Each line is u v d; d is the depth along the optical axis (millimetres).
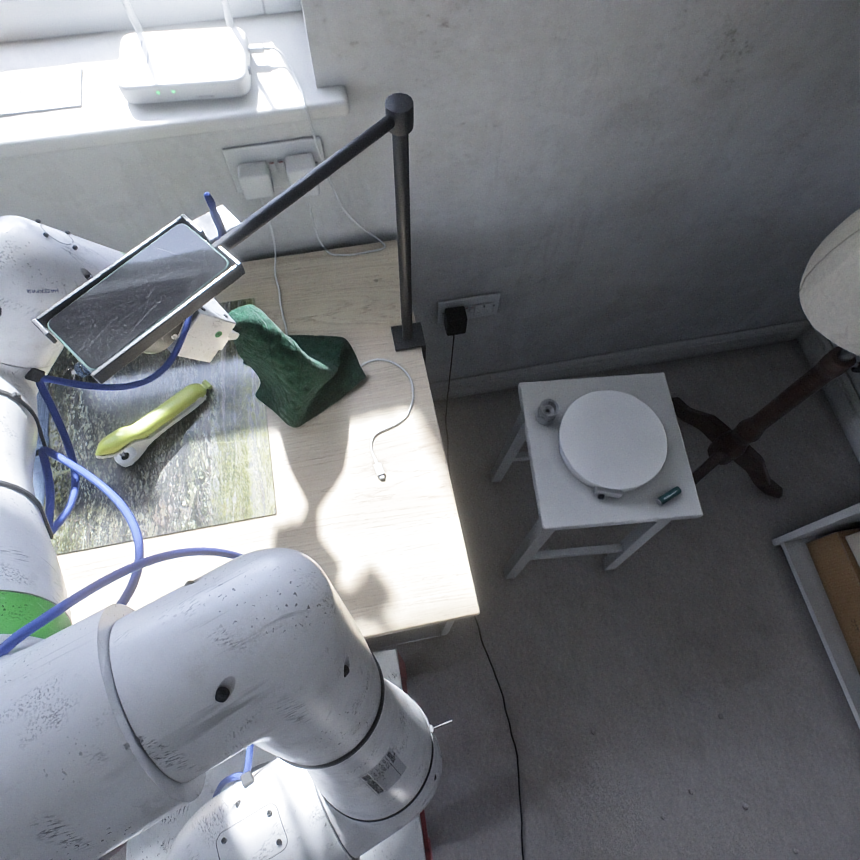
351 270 1109
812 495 1732
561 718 1495
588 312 1559
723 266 1486
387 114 636
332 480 951
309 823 620
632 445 1133
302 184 597
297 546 910
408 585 890
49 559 452
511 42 846
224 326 756
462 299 1384
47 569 440
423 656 1545
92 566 893
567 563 1644
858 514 1383
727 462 1599
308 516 928
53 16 856
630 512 1124
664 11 850
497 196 1114
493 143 1001
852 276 901
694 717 1501
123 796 312
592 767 1455
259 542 911
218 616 341
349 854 647
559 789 1436
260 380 985
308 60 872
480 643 1560
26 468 530
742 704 1515
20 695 318
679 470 1158
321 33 784
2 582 399
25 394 588
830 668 1552
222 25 898
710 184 1201
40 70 849
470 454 1763
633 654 1556
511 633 1571
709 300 1627
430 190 1068
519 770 1450
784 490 1736
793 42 939
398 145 672
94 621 349
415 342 1045
